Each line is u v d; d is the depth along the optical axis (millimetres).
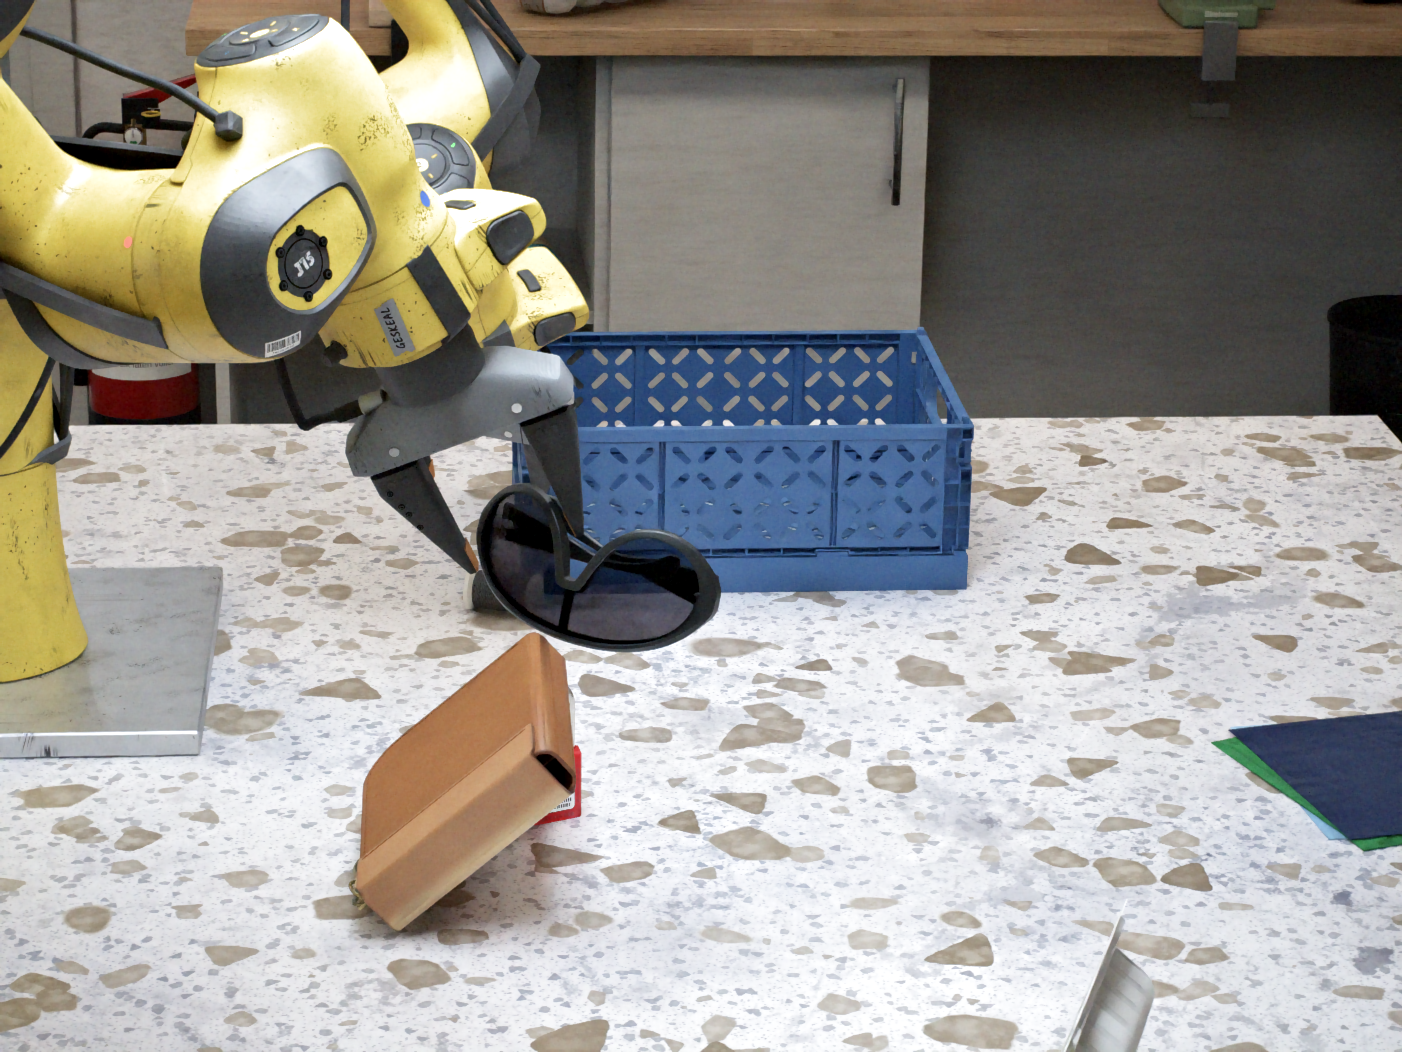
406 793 2055
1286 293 5145
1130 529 2697
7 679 2311
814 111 4498
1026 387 5160
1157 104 5031
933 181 5041
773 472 2521
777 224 4544
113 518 2679
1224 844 2144
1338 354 4938
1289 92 5042
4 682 2312
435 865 1983
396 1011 1915
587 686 2371
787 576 2547
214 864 2091
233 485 2758
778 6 4520
